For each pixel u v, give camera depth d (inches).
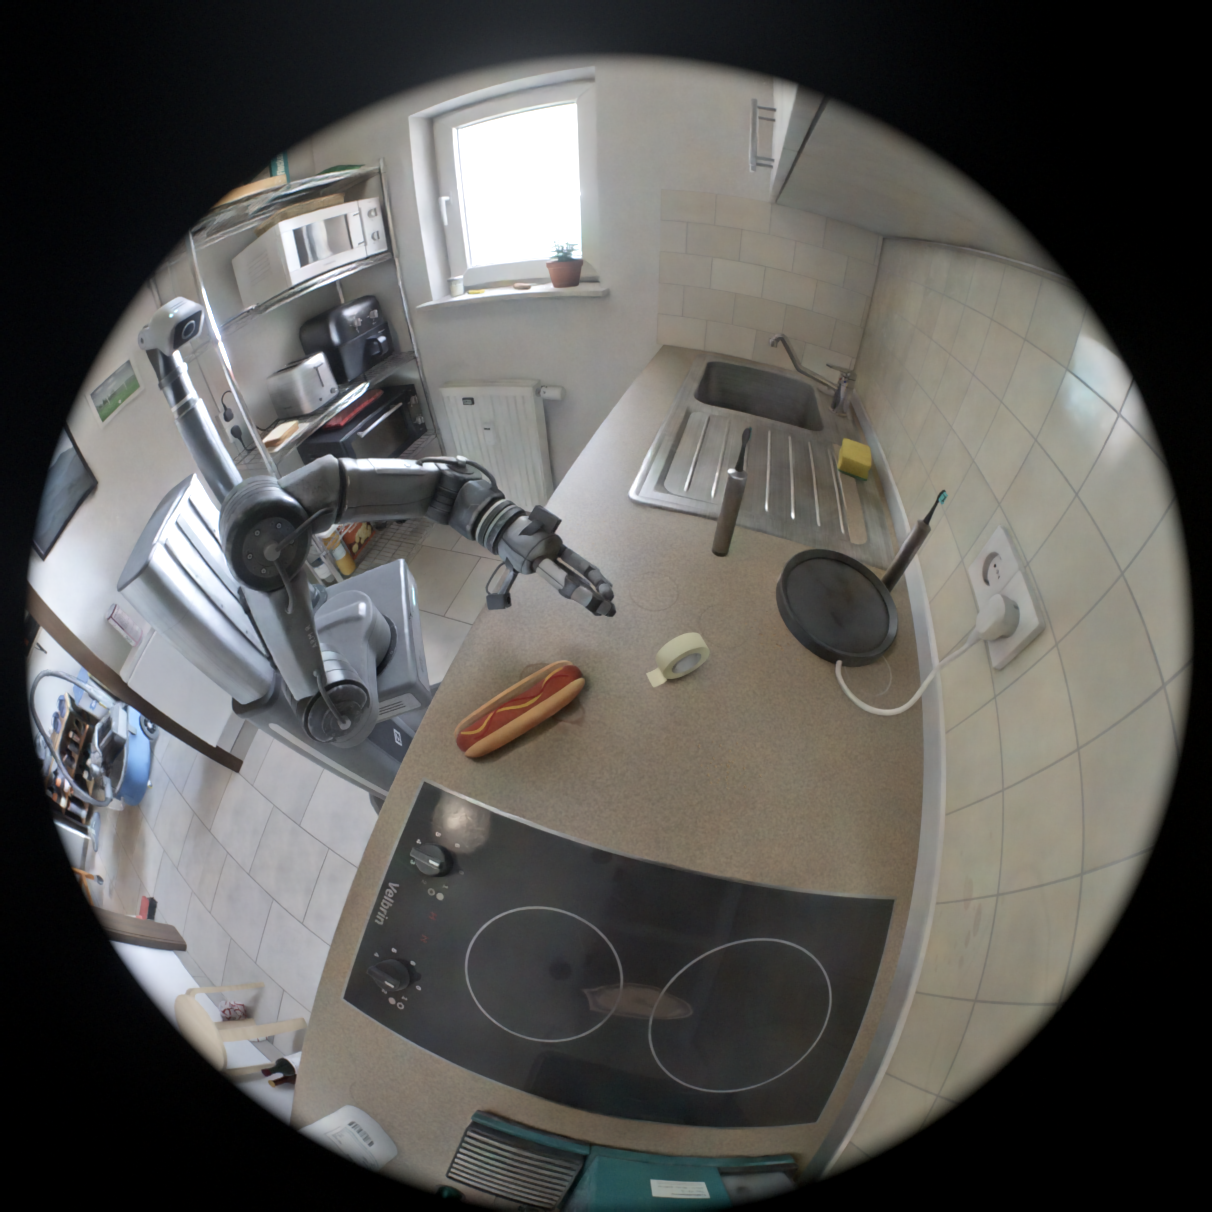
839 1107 6.39
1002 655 11.10
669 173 22.93
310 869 41.42
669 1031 9.88
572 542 22.68
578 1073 8.83
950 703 14.80
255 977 29.20
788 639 19.08
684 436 29.35
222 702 41.60
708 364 39.40
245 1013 23.71
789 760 15.85
